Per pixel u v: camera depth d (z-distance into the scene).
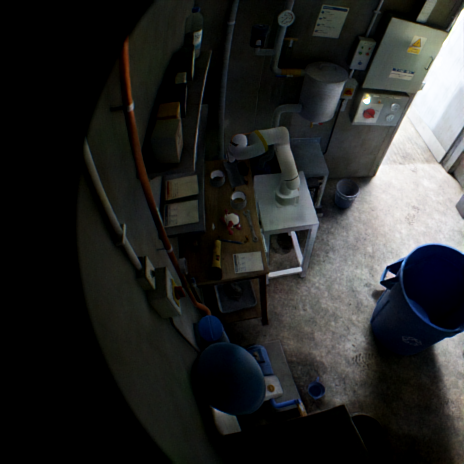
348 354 2.127
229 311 1.686
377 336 2.261
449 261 2.216
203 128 1.153
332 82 1.769
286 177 1.478
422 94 4.044
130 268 0.480
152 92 0.676
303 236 2.550
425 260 2.197
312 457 0.863
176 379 0.613
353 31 1.828
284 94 2.000
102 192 0.322
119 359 0.300
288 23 1.435
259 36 1.401
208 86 1.585
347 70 2.095
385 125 2.788
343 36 1.828
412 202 3.377
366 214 3.003
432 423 2.038
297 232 2.544
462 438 2.036
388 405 2.004
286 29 1.575
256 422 1.507
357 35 1.870
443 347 2.502
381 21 1.849
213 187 1.460
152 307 0.597
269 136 1.322
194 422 0.604
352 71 2.100
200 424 0.655
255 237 1.424
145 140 0.645
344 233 2.761
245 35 1.451
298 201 1.834
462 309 2.210
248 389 0.822
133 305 0.453
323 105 1.900
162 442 0.324
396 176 3.514
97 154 0.317
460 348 2.562
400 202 3.298
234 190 1.496
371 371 2.121
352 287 2.483
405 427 1.940
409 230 3.122
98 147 0.318
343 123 2.534
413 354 2.327
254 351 1.589
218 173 1.498
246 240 1.398
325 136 2.560
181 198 0.927
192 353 0.952
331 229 2.723
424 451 1.863
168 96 0.774
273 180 1.835
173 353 0.678
